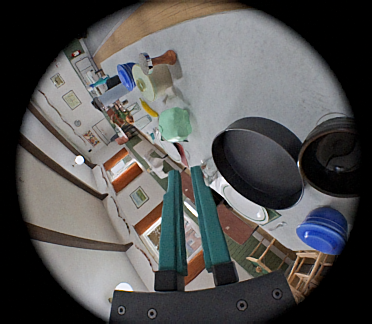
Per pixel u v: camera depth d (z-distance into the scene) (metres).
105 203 3.996
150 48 0.307
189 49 0.230
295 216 0.325
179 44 0.235
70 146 3.990
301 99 0.148
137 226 3.257
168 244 0.069
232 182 0.428
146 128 1.038
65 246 1.443
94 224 2.689
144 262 2.746
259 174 0.349
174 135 0.384
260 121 0.222
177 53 0.261
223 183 0.590
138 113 0.917
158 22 0.852
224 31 0.153
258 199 0.371
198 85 0.300
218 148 0.387
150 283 2.420
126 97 0.874
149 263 2.719
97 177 4.834
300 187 0.248
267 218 0.427
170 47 0.259
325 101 0.119
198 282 2.316
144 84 0.343
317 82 0.113
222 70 0.220
